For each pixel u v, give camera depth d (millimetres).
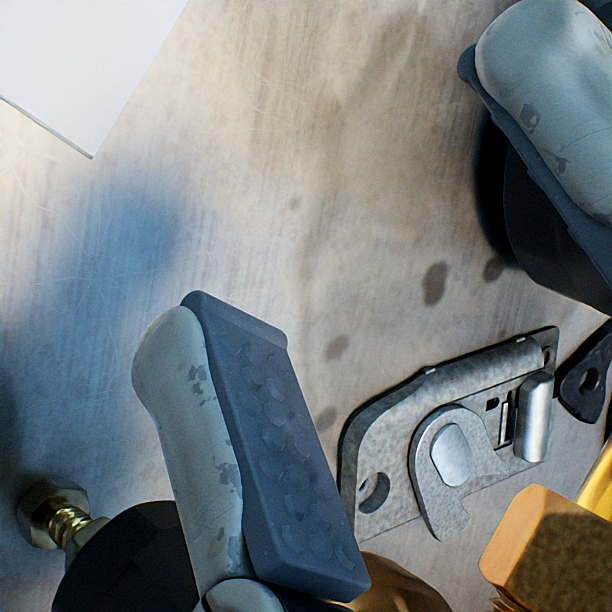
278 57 249
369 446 294
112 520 212
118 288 242
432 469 308
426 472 307
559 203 112
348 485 298
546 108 115
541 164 115
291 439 134
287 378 143
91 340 242
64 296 235
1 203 220
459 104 287
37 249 228
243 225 257
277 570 119
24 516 241
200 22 235
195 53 236
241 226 257
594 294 286
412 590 187
